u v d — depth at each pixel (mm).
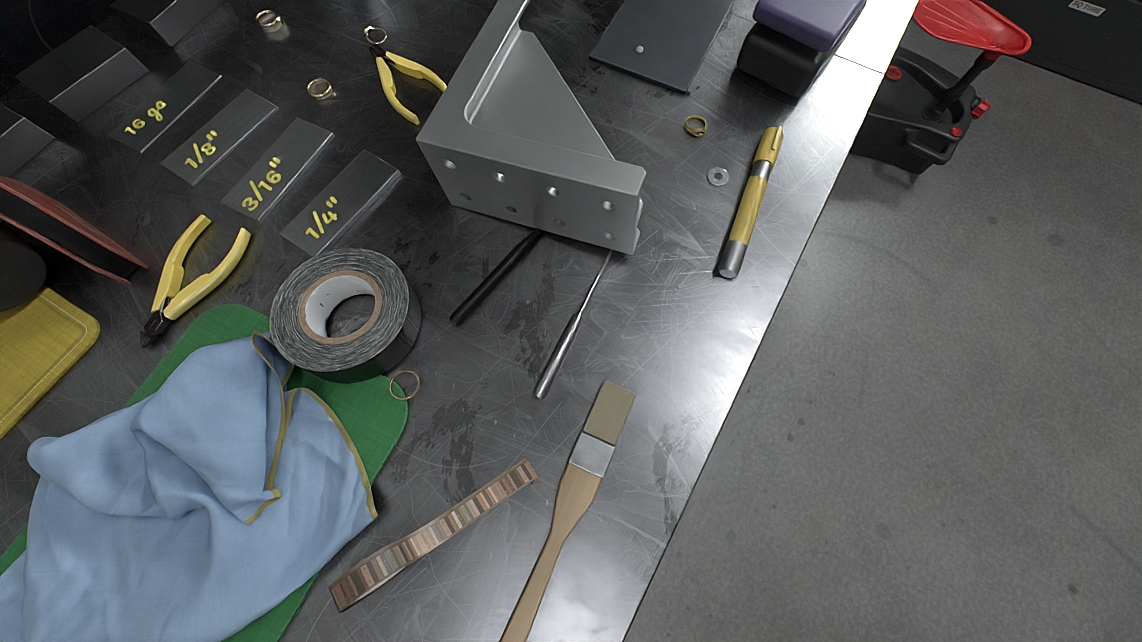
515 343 351
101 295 363
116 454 298
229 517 282
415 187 400
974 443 1195
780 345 1286
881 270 1370
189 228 373
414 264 374
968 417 1219
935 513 1136
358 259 340
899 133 1384
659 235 385
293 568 288
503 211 372
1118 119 1577
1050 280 1361
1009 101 1603
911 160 1454
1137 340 1297
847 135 423
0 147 388
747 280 371
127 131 418
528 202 346
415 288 367
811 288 1347
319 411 325
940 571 1091
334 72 446
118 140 414
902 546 1110
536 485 316
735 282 370
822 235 1410
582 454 314
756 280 371
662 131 423
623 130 423
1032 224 1429
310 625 286
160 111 426
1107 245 1404
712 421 331
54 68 412
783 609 1062
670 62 447
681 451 324
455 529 305
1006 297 1341
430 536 299
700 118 427
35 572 281
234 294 364
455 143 318
